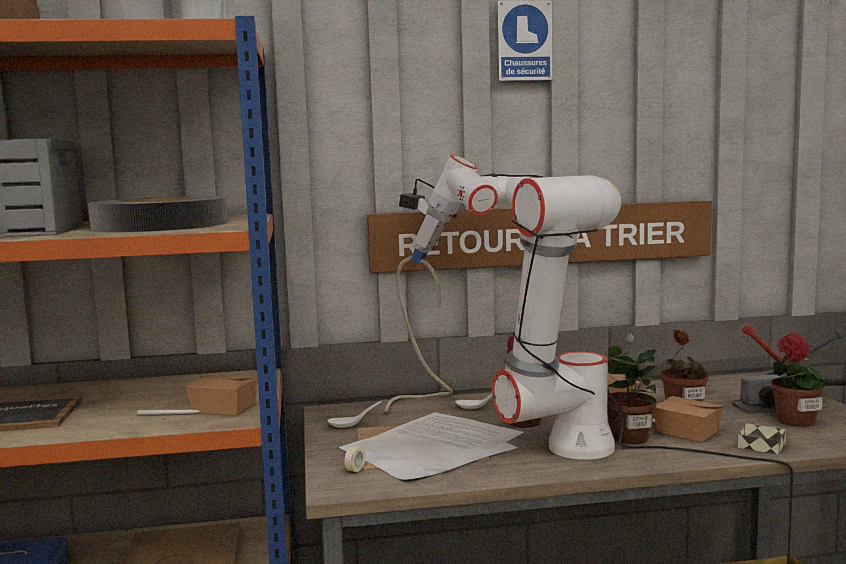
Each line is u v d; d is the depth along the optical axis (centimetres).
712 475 172.0
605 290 236.8
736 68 230.8
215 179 215.2
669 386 206.9
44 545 196.3
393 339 226.8
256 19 210.9
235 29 161.2
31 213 168.8
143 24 158.4
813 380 193.2
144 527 222.9
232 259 218.9
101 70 204.9
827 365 249.3
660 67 227.3
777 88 236.0
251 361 221.6
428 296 228.9
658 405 193.8
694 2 228.4
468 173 199.9
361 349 225.8
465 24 217.3
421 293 228.4
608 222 164.8
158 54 205.0
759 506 242.5
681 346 240.8
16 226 168.6
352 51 215.9
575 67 223.6
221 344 219.6
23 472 216.4
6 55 198.5
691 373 214.1
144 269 215.8
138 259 215.1
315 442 194.5
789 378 197.5
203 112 210.2
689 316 242.2
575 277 232.5
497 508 169.3
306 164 216.1
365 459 181.6
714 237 238.9
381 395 228.7
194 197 191.3
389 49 215.1
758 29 232.5
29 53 196.2
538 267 163.2
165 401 194.6
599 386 178.7
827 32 235.8
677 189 235.7
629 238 232.0
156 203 171.6
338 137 218.6
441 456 181.8
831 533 258.4
